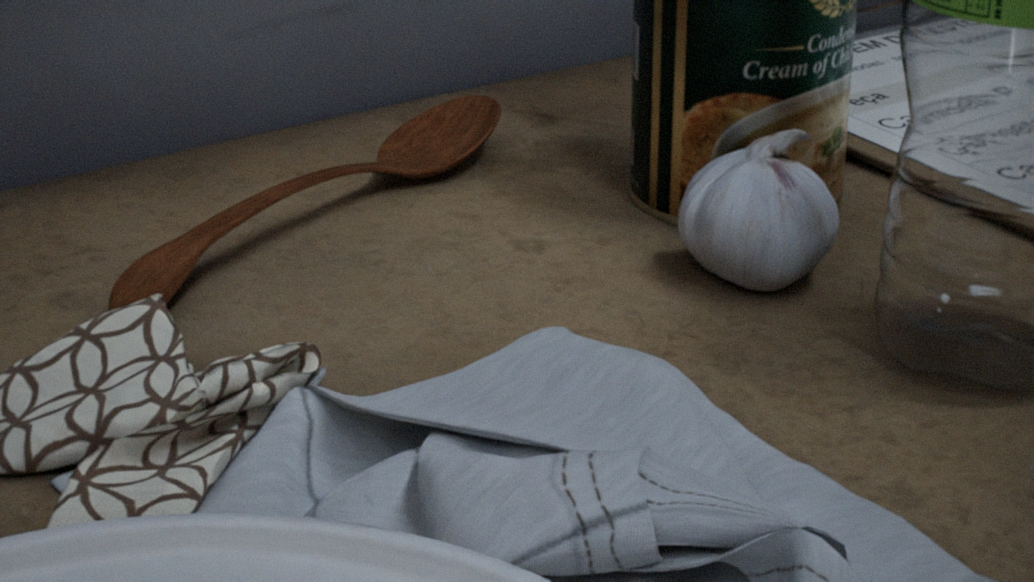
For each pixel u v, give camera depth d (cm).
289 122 69.4
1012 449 44.7
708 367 49.2
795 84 55.6
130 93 65.1
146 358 45.1
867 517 39.5
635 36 58.2
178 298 53.9
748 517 35.8
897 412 46.7
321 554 10.4
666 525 36.4
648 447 38.3
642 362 43.7
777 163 52.4
